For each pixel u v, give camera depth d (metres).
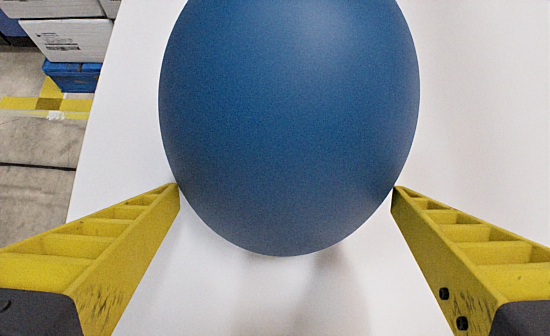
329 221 0.116
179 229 0.206
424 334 0.188
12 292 0.066
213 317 0.189
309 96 0.082
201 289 0.195
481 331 0.071
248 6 0.079
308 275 0.199
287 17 0.078
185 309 0.190
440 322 0.190
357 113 0.087
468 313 0.077
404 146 0.110
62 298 0.066
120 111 0.234
